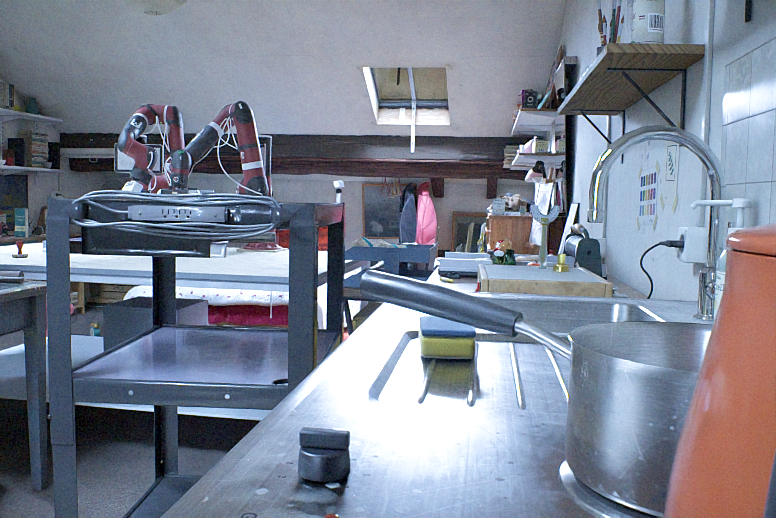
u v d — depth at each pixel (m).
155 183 3.467
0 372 3.167
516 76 4.886
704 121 1.349
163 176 3.791
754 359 0.183
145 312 3.291
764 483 0.171
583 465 0.393
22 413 3.293
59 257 1.434
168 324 2.108
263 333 2.050
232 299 4.835
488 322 0.476
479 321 0.480
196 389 1.450
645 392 0.355
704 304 1.054
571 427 0.413
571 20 3.804
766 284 0.183
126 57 5.034
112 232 1.479
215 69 5.100
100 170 6.371
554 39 4.469
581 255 2.061
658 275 1.717
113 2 4.455
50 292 1.440
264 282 2.573
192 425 3.220
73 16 4.619
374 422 0.537
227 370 1.598
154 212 1.405
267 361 1.698
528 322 0.468
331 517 0.367
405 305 0.513
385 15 4.388
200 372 1.572
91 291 6.800
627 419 0.364
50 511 2.282
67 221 1.428
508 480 0.429
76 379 1.457
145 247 1.479
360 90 5.217
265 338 1.978
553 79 4.339
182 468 2.703
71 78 5.351
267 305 4.829
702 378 0.212
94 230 1.480
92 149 6.122
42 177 6.002
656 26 1.438
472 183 6.534
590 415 0.388
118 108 5.736
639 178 1.965
